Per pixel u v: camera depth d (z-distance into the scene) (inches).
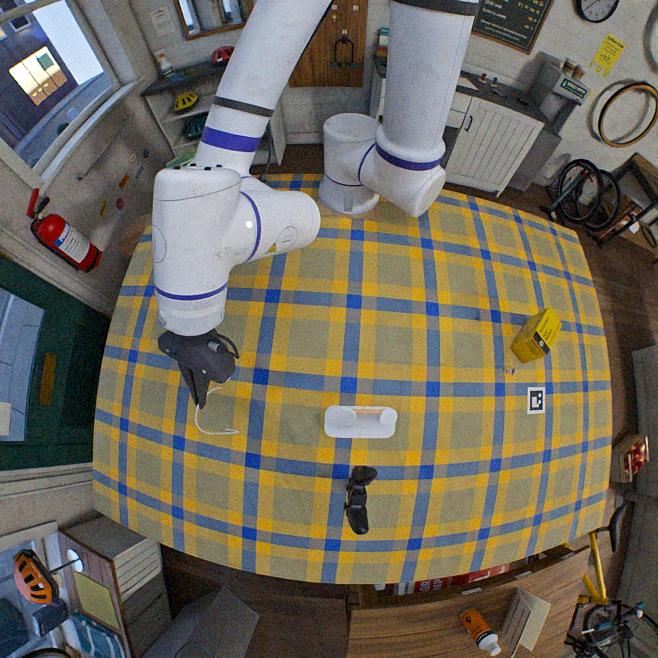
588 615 25.12
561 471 21.80
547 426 23.81
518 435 23.84
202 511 22.16
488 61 38.24
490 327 27.67
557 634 13.01
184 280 10.21
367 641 17.13
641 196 54.65
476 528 20.86
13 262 22.67
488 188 70.83
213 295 11.58
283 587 40.93
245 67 9.01
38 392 28.95
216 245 10.26
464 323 27.86
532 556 33.27
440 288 29.12
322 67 49.32
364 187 28.12
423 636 16.86
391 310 28.40
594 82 28.71
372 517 22.13
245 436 24.81
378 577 19.70
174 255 9.48
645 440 41.53
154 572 35.42
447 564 19.66
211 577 40.96
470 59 39.52
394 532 21.47
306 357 27.10
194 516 21.91
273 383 26.38
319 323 28.10
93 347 46.12
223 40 38.52
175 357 14.32
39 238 25.36
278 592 40.38
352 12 32.53
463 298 28.74
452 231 31.55
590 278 29.86
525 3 19.23
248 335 27.84
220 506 22.45
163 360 27.12
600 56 21.28
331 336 27.68
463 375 26.19
